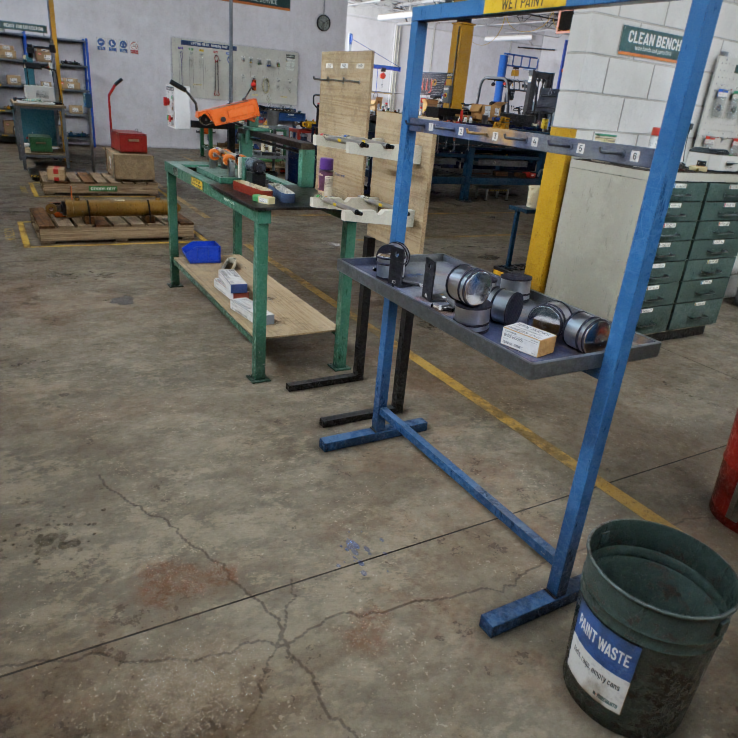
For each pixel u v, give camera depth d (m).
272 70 12.954
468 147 8.709
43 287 3.945
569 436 2.703
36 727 1.313
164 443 2.377
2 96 10.929
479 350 1.526
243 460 2.315
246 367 3.083
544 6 1.512
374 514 2.081
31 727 1.312
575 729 1.414
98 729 1.320
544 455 2.535
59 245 4.916
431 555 1.917
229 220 6.387
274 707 1.401
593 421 1.540
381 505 2.131
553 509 2.194
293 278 4.610
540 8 1.524
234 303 3.217
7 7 10.508
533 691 1.497
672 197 3.422
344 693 1.449
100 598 1.650
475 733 1.384
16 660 1.456
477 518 2.109
